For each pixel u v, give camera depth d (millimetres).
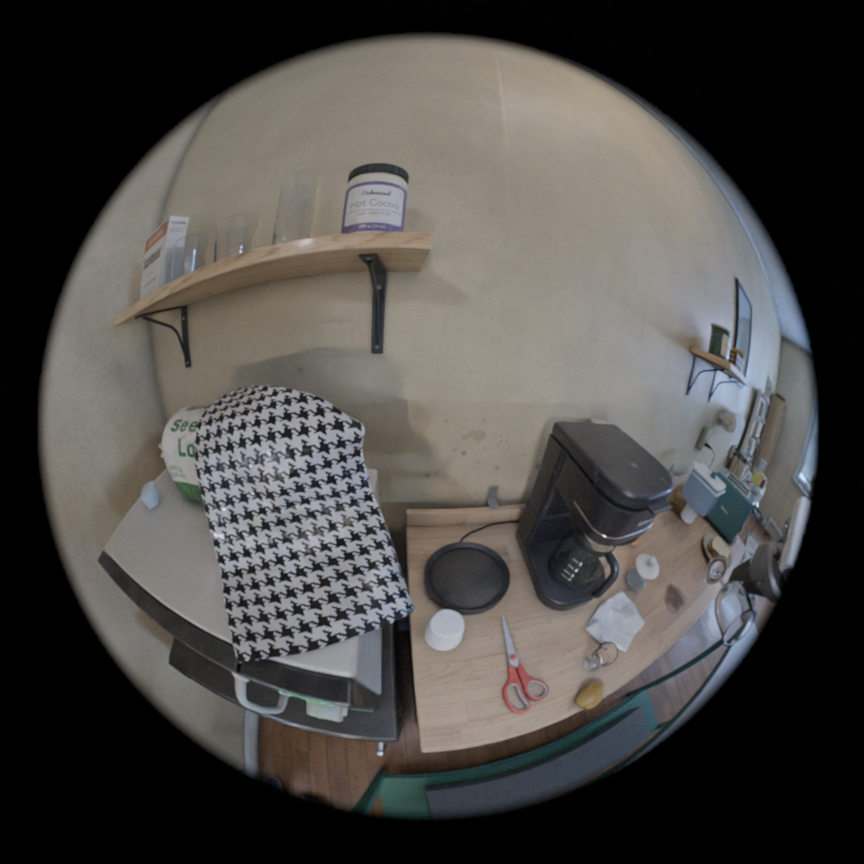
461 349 463
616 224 337
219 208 254
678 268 367
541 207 337
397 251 236
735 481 389
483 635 340
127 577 91
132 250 147
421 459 559
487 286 413
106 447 205
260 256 200
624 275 397
